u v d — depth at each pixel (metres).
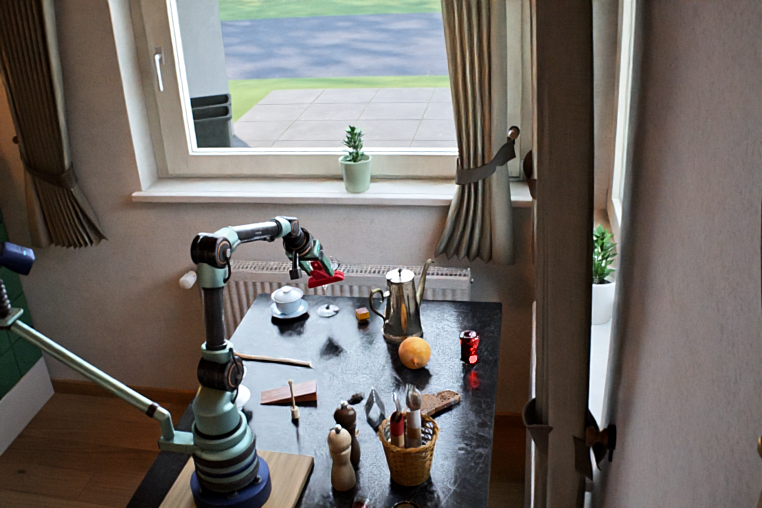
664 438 0.729
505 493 2.634
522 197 2.519
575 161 0.951
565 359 1.085
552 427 1.162
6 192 2.913
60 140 2.666
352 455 1.717
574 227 0.989
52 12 2.470
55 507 2.664
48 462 2.894
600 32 2.163
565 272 1.027
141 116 2.761
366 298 2.425
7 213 2.957
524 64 2.478
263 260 2.833
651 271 0.845
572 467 1.156
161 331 3.073
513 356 2.823
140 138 2.762
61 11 2.533
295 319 2.332
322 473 1.707
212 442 1.506
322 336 2.235
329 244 2.752
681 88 0.694
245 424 1.555
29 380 3.134
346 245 2.741
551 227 1.021
